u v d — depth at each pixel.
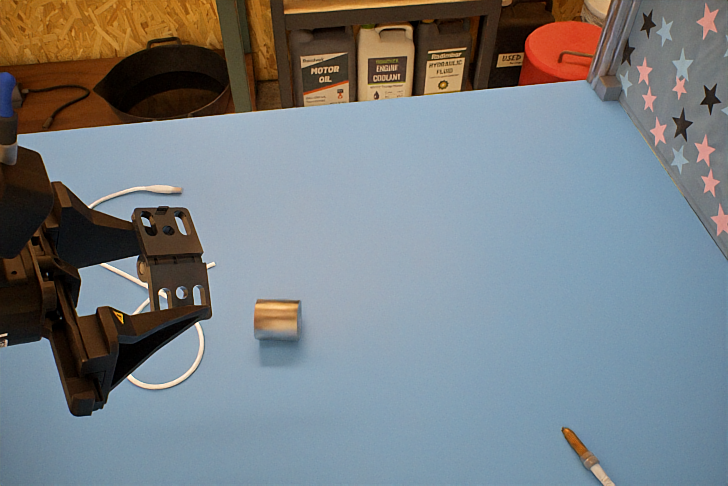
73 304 0.391
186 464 0.626
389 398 0.674
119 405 0.665
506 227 0.831
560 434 0.650
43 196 0.321
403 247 0.808
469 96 1.009
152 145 0.927
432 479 0.619
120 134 0.942
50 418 0.655
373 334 0.724
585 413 0.665
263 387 0.680
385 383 0.685
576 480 0.620
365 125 0.961
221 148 0.924
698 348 0.717
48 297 0.360
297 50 1.964
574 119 0.975
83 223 0.424
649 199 0.867
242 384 0.682
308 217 0.839
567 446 0.642
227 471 0.622
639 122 0.957
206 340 0.717
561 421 0.659
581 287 0.770
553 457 0.635
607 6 2.096
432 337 0.723
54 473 0.619
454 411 0.665
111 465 0.625
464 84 2.167
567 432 0.642
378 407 0.667
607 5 2.100
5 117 0.301
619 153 0.926
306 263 0.789
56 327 0.379
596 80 1.010
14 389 0.676
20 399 0.669
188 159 0.909
